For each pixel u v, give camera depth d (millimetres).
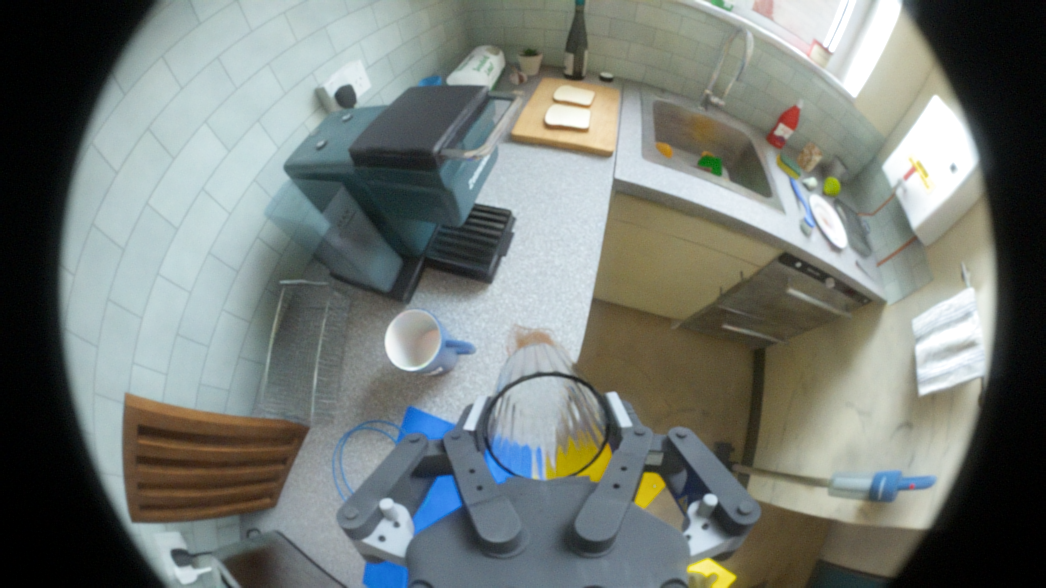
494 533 51
